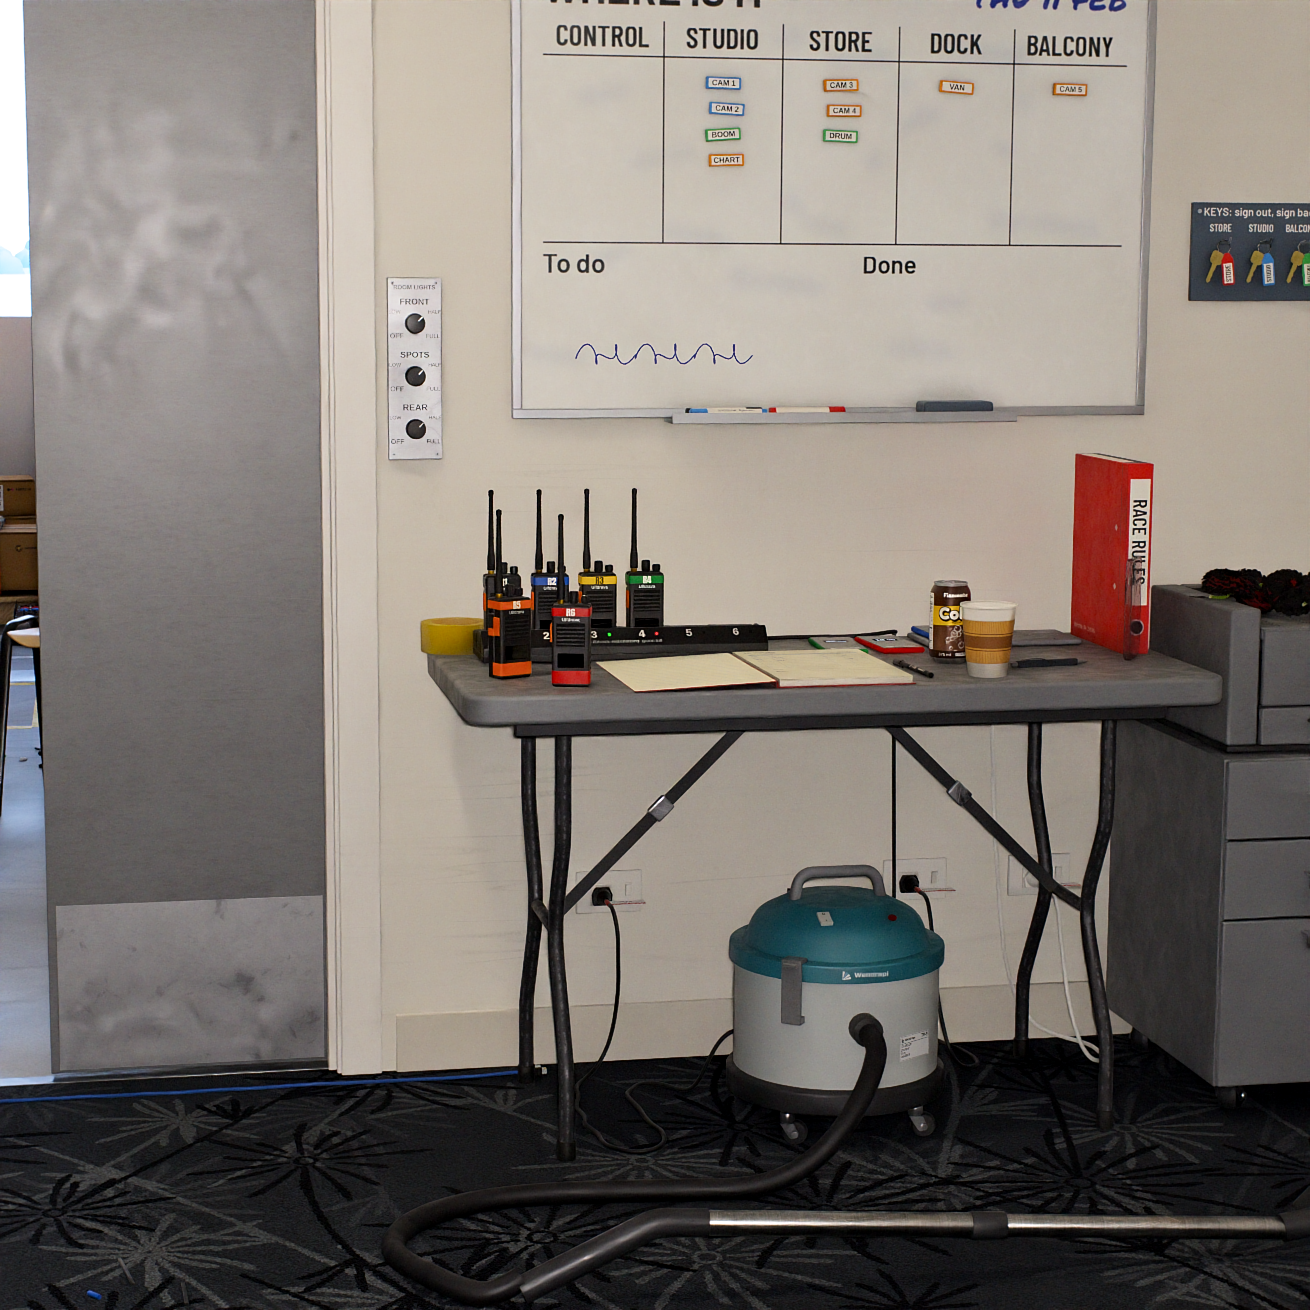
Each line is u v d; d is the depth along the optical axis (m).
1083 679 4.242
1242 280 4.789
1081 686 4.226
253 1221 3.958
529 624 4.221
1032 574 4.802
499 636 4.195
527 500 4.605
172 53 4.440
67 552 4.519
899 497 4.734
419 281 4.505
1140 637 4.517
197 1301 3.653
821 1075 4.267
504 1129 4.383
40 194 4.430
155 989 4.650
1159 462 4.819
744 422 4.569
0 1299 3.657
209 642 4.586
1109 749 4.345
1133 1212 4.016
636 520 4.431
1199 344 4.803
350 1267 3.779
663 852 4.740
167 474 4.533
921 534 4.751
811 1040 4.263
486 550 4.603
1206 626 4.452
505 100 4.503
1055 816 4.875
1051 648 4.583
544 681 4.191
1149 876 4.669
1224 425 4.834
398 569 4.578
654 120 4.543
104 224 4.457
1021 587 4.801
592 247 4.552
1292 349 4.839
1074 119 4.686
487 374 4.561
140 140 4.449
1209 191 4.767
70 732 4.562
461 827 4.662
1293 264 4.784
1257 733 4.401
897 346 4.680
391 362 4.515
